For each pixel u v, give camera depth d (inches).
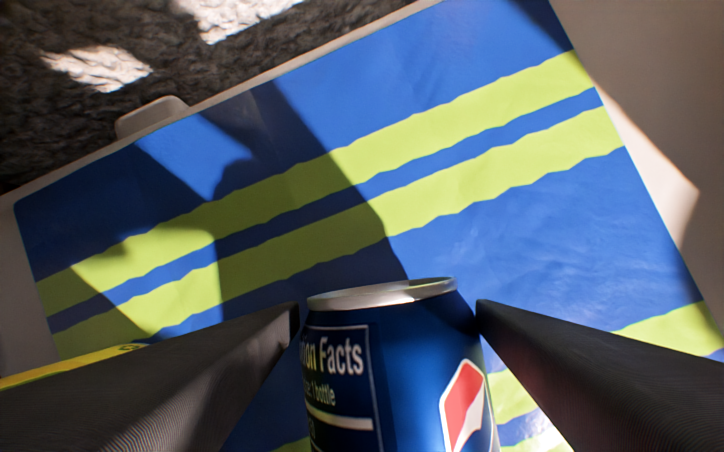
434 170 5.39
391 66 5.64
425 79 5.54
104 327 5.92
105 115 9.68
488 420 3.30
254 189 5.78
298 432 5.31
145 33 7.72
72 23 6.92
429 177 5.38
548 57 5.32
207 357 2.20
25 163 10.28
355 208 5.52
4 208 6.46
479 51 5.45
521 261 5.10
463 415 3.04
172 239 5.88
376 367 2.97
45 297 6.13
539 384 2.39
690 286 4.80
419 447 2.88
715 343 4.70
